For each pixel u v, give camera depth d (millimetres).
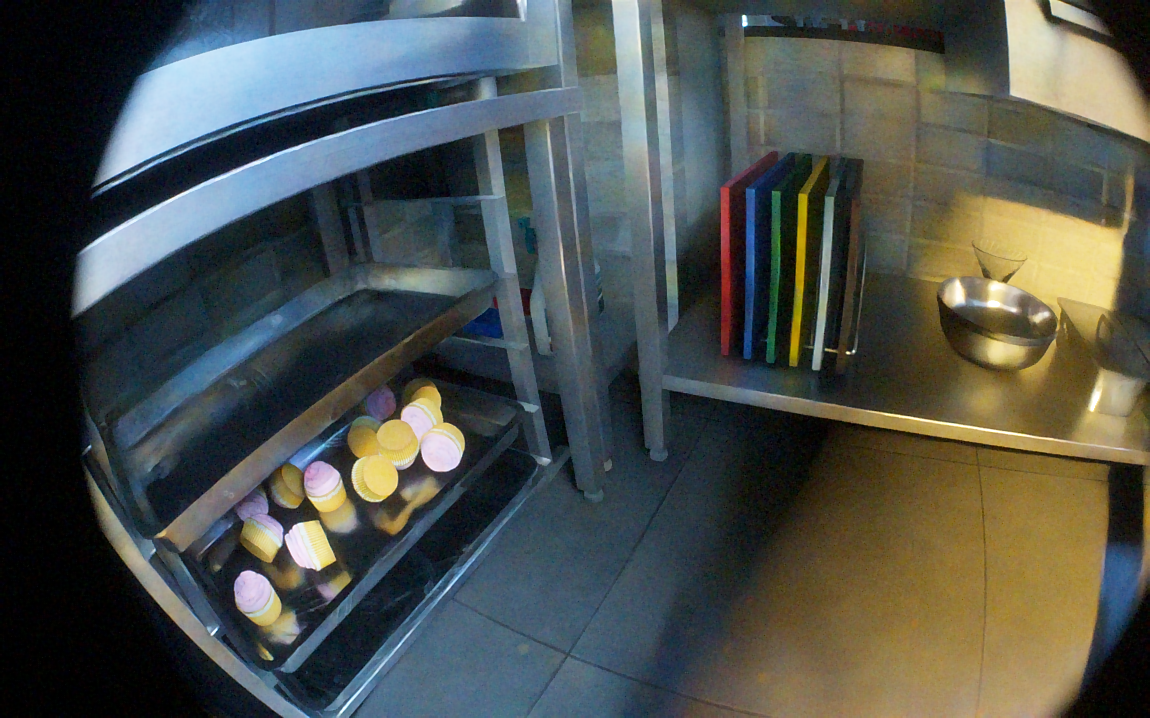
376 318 638
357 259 758
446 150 1209
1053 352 843
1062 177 913
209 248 712
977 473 850
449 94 1124
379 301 691
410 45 385
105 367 502
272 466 361
